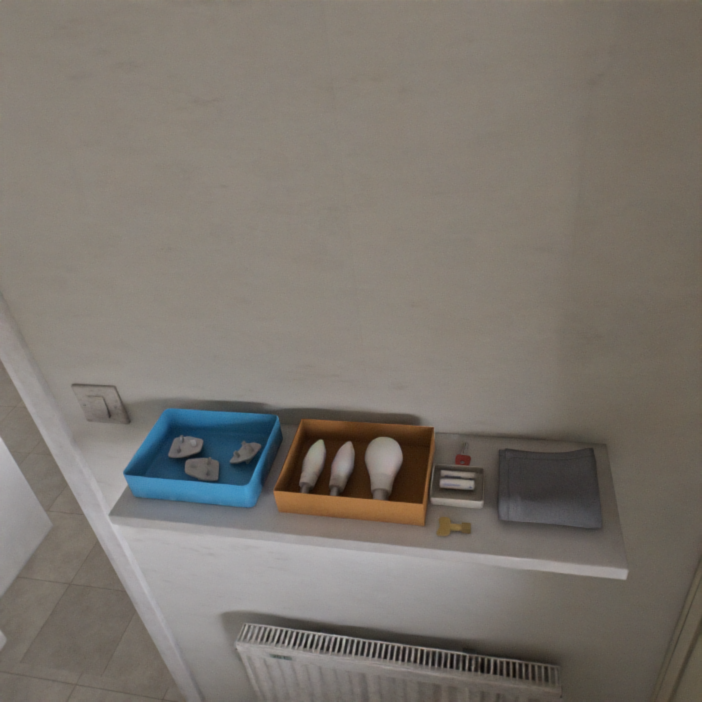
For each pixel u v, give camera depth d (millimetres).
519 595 1187
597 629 1204
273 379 981
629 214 718
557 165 700
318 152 747
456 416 951
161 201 829
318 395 983
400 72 674
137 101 753
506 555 784
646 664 1242
